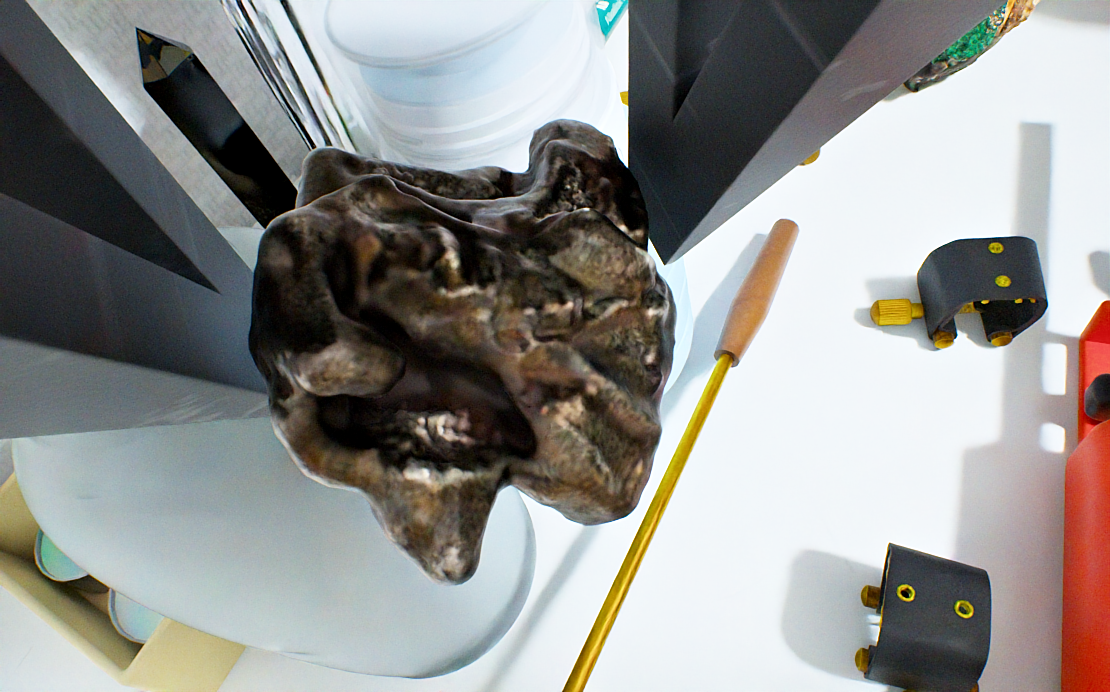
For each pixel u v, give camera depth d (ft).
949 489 0.616
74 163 0.170
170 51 0.740
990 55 0.877
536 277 0.198
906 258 0.750
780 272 0.735
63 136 0.165
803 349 0.721
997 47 0.882
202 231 0.216
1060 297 0.687
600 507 0.199
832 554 0.610
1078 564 0.512
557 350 0.196
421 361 0.206
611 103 0.497
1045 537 0.579
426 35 0.413
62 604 0.672
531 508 0.696
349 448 0.178
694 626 0.604
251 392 0.202
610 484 0.196
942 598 0.504
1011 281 0.623
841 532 0.618
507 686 0.613
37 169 0.168
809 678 0.564
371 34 0.428
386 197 0.193
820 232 0.794
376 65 0.417
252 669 0.674
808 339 0.725
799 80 0.166
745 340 0.682
